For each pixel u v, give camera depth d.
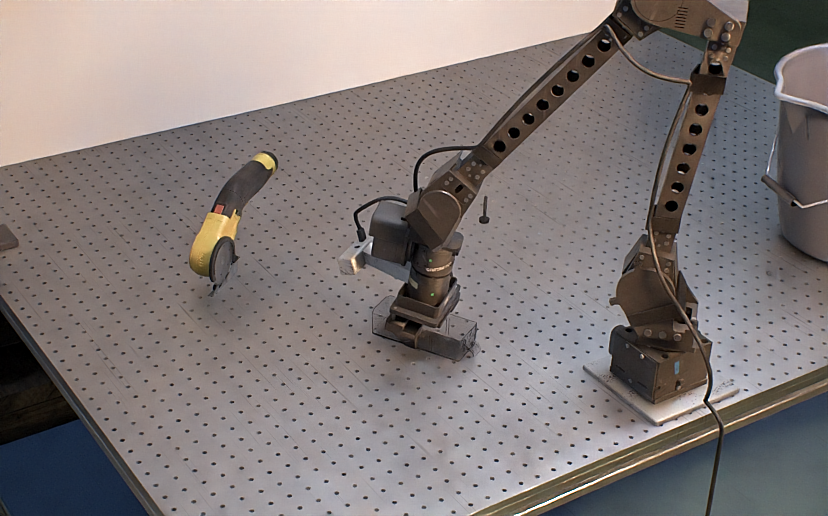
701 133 1.670
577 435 1.769
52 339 1.920
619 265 2.141
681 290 1.793
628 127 2.578
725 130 2.577
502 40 2.860
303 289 2.052
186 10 2.419
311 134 2.511
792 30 5.129
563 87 1.683
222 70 2.514
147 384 1.835
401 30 2.701
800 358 1.938
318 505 1.638
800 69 2.197
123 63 2.397
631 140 2.530
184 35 2.439
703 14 1.572
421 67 2.771
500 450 1.738
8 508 2.411
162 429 1.754
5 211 2.227
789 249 2.201
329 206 2.277
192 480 1.670
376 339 1.943
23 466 2.503
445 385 1.853
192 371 1.863
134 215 2.229
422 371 1.879
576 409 1.817
